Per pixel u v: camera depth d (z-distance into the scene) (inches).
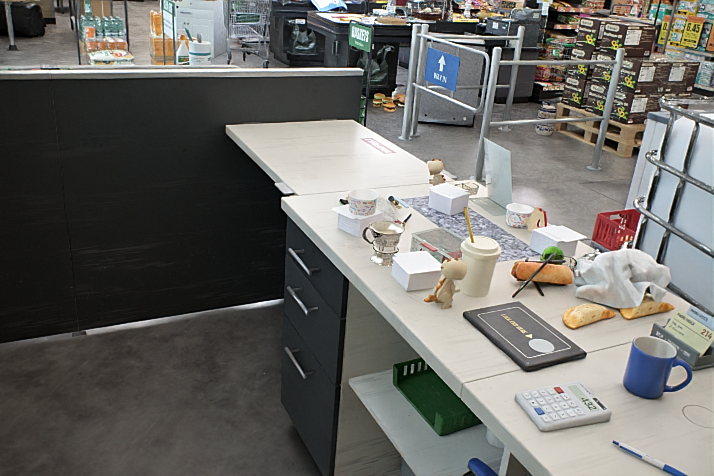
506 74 312.85
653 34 249.44
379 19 296.65
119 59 269.43
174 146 110.11
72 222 107.90
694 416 48.69
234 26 360.79
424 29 238.86
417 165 99.34
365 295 64.12
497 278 66.90
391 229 68.95
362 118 176.90
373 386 75.29
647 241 109.94
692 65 249.65
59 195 105.34
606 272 61.93
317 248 76.21
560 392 48.93
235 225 120.67
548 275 64.83
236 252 122.95
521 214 78.73
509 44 303.81
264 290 128.88
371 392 74.26
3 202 102.19
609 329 59.28
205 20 368.56
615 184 217.51
